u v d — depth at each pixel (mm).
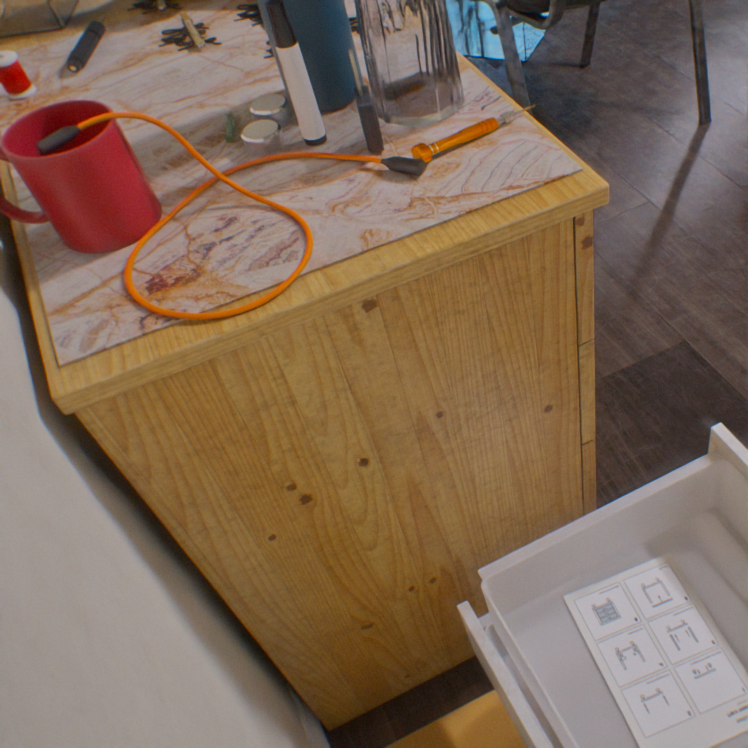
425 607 1057
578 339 829
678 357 1583
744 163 1968
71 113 670
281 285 630
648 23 2460
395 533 910
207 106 825
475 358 773
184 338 610
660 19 2469
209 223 696
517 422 874
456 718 1166
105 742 427
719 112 2118
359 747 1158
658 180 1953
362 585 952
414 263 649
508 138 741
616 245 1812
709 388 1527
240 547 803
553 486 999
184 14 936
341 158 738
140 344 609
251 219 695
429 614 1075
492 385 812
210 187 731
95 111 666
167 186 738
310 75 765
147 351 604
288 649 973
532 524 1039
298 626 948
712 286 1702
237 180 734
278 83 843
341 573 915
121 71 889
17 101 865
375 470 818
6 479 466
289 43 686
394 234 665
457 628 1141
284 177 731
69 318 632
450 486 898
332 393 717
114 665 495
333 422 743
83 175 628
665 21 2459
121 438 644
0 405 517
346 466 793
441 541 966
